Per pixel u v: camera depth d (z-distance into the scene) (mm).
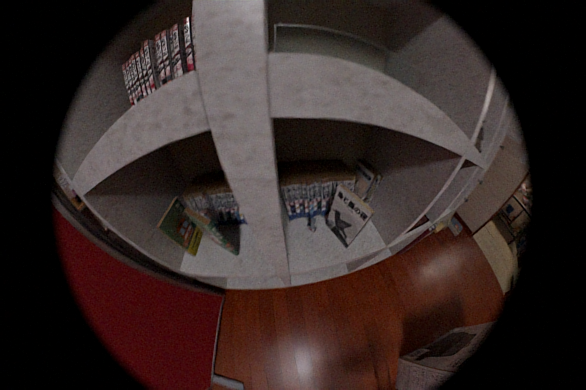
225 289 535
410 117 55
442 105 91
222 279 503
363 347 276
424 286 415
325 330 384
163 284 189
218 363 207
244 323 407
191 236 306
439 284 374
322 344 328
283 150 362
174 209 250
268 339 354
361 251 323
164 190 258
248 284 547
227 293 519
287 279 373
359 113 56
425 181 182
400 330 280
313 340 349
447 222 629
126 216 124
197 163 333
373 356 221
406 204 246
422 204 195
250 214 103
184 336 165
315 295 531
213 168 360
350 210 276
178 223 259
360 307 447
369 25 93
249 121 54
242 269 294
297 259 320
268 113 53
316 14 92
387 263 608
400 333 266
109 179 82
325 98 50
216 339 297
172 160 290
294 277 585
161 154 239
